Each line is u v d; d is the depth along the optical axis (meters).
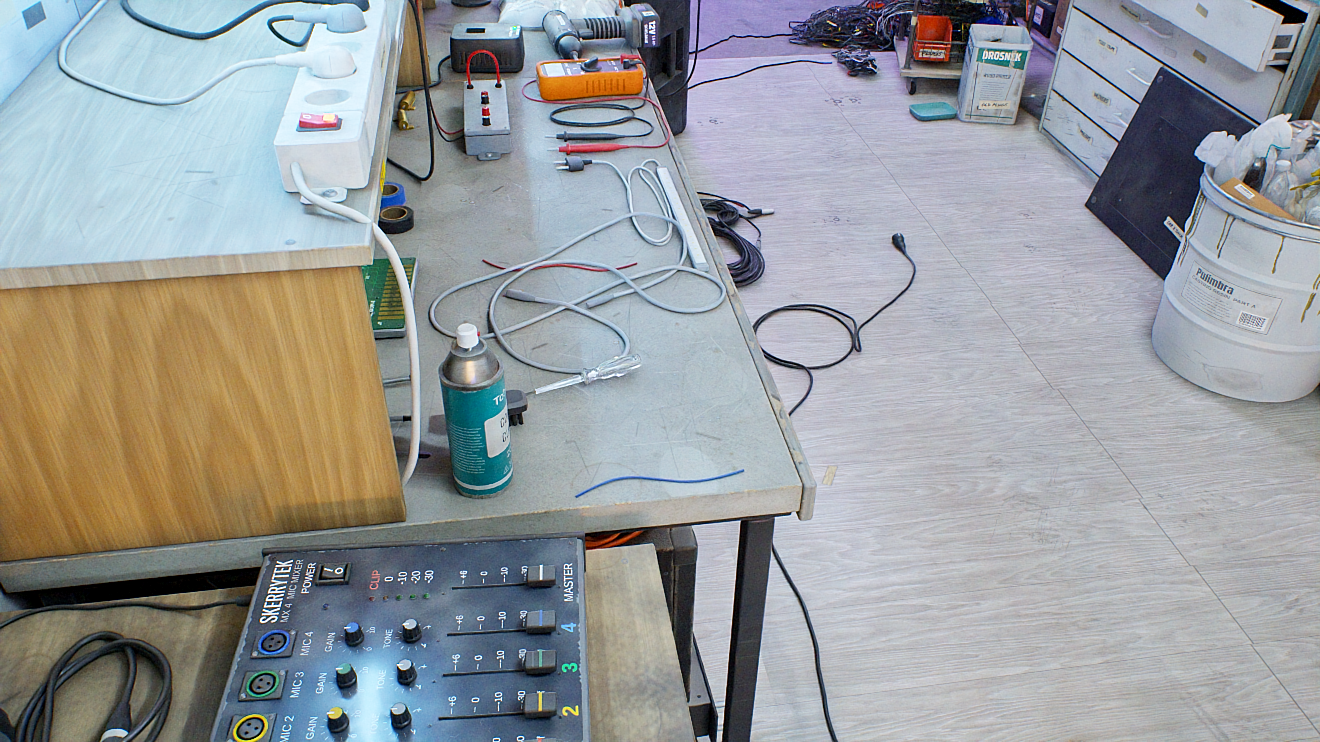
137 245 0.776
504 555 0.864
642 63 1.824
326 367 0.845
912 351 2.587
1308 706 1.749
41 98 1.007
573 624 0.805
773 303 2.761
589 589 0.898
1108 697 1.759
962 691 1.765
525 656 0.765
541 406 1.105
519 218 1.450
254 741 0.715
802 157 3.515
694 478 1.015
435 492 0.995
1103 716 1.728
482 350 0.910
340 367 0.848
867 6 4.624
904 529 2.079
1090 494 2.169
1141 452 2.282
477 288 1.297
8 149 0.911
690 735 0.781
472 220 1.443
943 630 1.872
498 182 1.541
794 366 2.517
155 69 1.074
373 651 0.782
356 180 0.849
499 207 1.476
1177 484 2.198
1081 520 2.106
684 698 0.808
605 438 1.063
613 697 0.808
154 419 0.850
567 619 0.809
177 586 1.068
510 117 1.742
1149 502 2.152
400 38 1.178
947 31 3.960
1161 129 2.953
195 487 0.898
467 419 0.928
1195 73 2.862
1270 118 2.597
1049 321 2.706
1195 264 2.393
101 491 0.885
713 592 1.938
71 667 0.815
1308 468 2.245
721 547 2.032
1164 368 2.541
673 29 3.375
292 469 0.903
